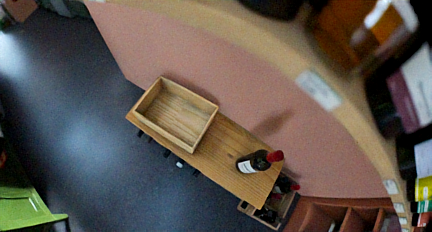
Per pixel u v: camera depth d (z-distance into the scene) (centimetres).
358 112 7.5
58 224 90.7
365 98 7.8
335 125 30.0
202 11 11.3
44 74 132.7
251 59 36.2
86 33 143.9
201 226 88.5
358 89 8.1
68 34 148.7
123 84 118.7
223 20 11.0
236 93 53.3
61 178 100.9
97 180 99.6
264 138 65.5
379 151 6.7
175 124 71.6
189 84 69.2
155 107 74.4
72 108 116.5
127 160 102.4
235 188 63.2
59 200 96.1
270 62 11.6
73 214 93.1
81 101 117.5
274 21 10.1
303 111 36.8
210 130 70.7
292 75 10.9
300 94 33.3
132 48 70.0
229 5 10.8
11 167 84.7
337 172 41.6
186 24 39.0
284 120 46.4
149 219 91.3
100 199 95.9
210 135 70.1
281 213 68.4
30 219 58.9
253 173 64.3
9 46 178.3
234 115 67.1
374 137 6.8
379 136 6.6
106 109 113.6
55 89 124.4
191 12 12.1
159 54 61.8
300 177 69.1
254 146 67.5
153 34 51.6
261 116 54.2
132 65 88.7
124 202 94.9
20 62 149.5
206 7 10.8
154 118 72.9
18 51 161.4
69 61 133.0
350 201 41.7
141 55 71.4
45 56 142.2
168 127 71.4
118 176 99.8
